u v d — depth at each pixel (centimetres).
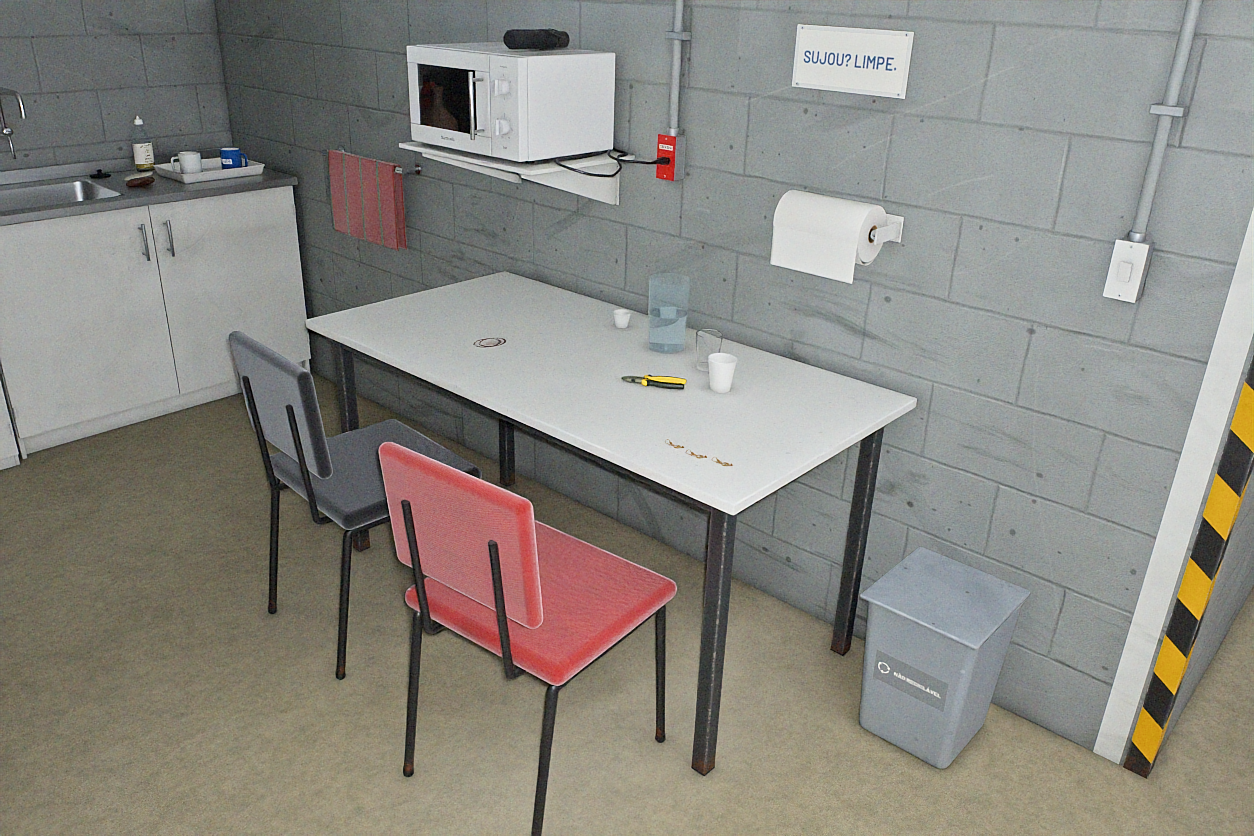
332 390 421.4
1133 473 209.7
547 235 310.8
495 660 259.6
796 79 235.9
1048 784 224.9
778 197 249.4
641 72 267.1
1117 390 206.9
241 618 272.6
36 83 365.8
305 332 424.1
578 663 188.6
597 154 271.8
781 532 281.2
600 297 302.9
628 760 227.9
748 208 256.5
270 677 250.4
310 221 403.7
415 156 344.4
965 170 215.1
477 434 367.8
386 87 344.1
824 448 210.5
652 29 260.5
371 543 310.4
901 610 218.5
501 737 233.5
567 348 261.7
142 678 248.4
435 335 267.8
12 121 363.7
